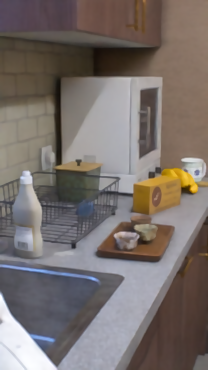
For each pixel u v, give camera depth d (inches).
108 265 49.89
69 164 75.20
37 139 74.07
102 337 36.38
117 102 74.71
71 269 48.48
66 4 52.94
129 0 69.78
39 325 49.26
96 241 56.93
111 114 75.39
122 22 67.53
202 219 68.14
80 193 72.00
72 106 77.10
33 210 50.34
